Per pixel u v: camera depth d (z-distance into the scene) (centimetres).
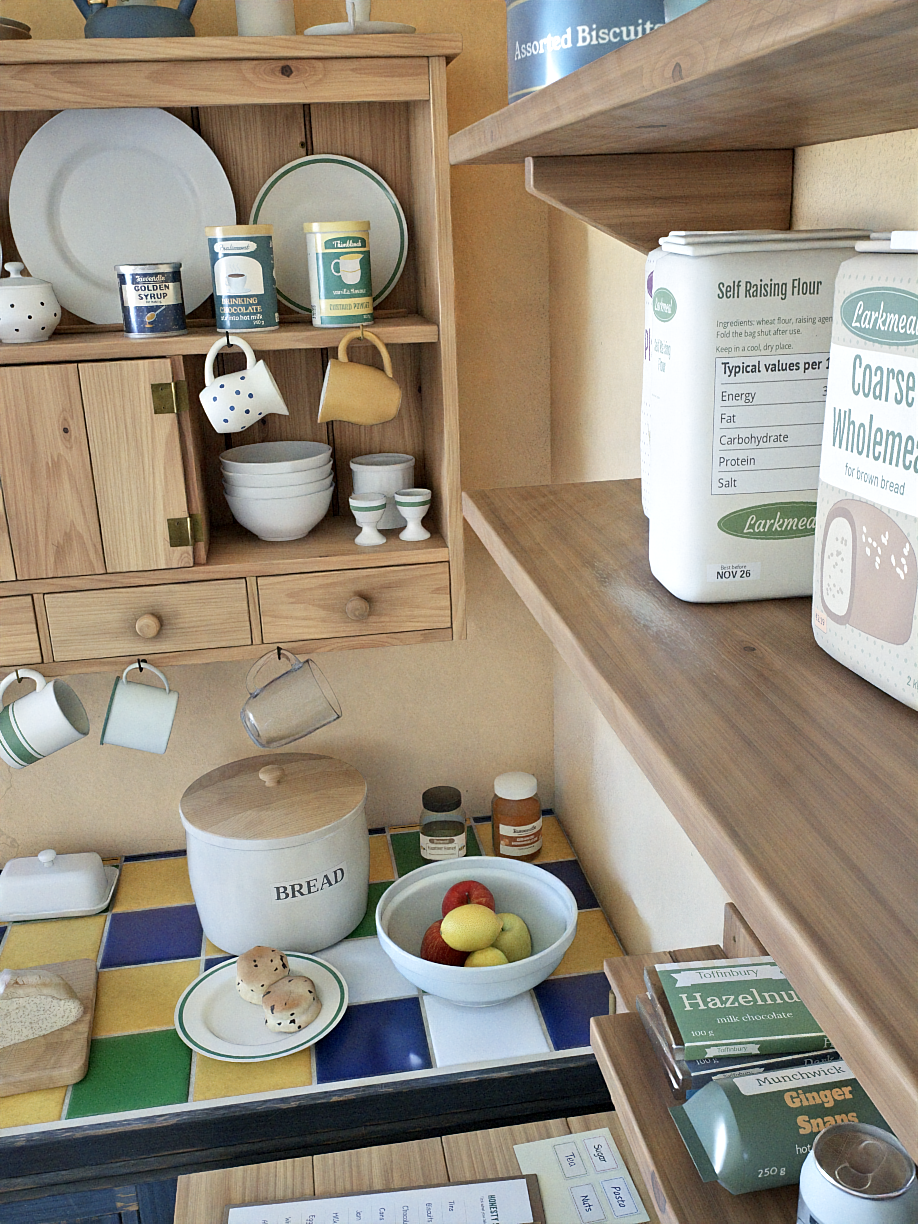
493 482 169.9
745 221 85.0
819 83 41.8
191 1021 137.4
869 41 31.7
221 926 150.6
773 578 66.3
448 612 150.3
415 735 180.5
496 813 170.8
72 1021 137.3
